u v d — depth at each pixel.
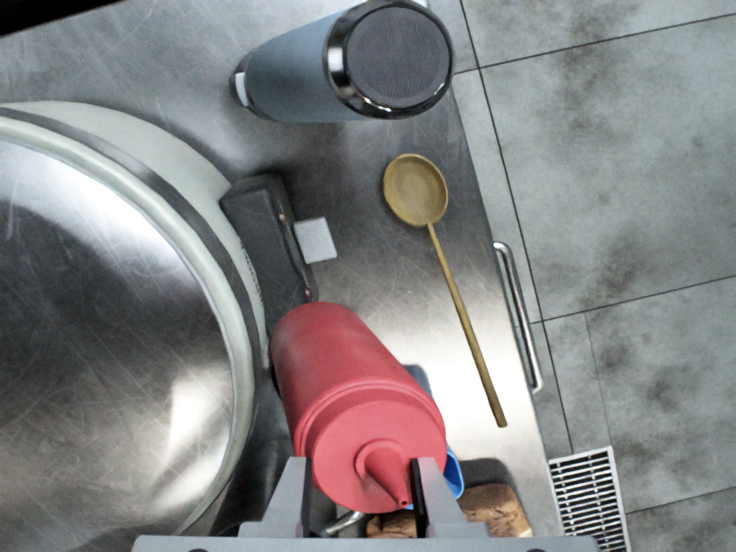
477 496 0.778
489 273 0.735
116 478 0.491
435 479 0.238
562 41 1.472
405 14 0.439
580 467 1.795
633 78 1.497
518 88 1.501
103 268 0.448
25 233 0.439
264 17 0.656
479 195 0.711
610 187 1.567
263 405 0.776
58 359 0.458
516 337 0.757
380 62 0.440
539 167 1.552
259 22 0.657
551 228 1.594
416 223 0.703
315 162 0.698
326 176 0.703
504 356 0.763
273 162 0.698
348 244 0.724
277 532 0.204
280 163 0.698
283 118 0.604
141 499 0.500
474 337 0.726
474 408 0.781
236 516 0.638
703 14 1.456
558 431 1.748
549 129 1.528
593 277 1.630
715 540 1.861
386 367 0.283
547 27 1.463
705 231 1.601
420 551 0.186
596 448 1.765
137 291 0.454
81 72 0.668
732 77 1.497
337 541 0.189
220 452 0.500
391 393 0.261
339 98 0.453
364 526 0.825
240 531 0.206
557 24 1.461
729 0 1.448
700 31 1.467
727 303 1.654
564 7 1.451
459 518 0.216
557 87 1.501
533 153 1.543
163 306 0.460
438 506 0.222
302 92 0.500
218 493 0.529
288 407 0.295
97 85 0.672
